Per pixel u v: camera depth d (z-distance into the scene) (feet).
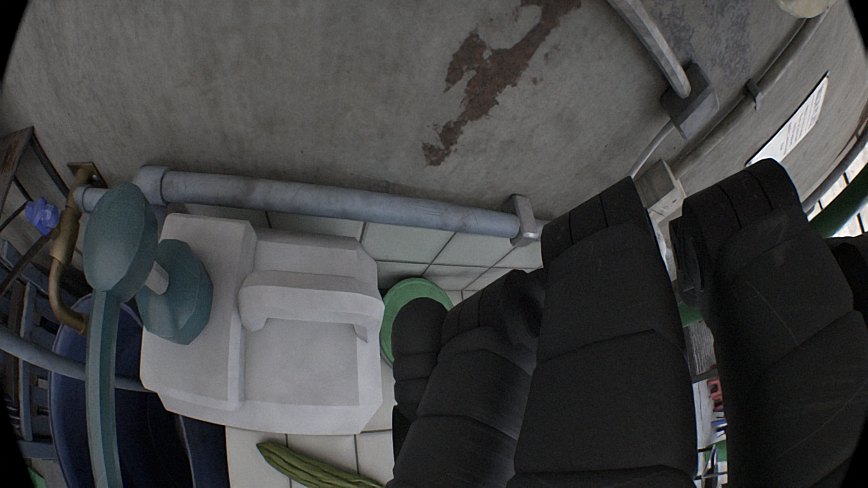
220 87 0.384
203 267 0.353
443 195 0.824
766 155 0.658
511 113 0.581
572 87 0.519
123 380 0.665
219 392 0.308
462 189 0.809
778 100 0.362
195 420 0.807
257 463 0.771
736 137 0.605
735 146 0.653
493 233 0.784
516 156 0.708
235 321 0.374
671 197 0.743
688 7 0.288
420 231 0.914
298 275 0.334
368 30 0.387
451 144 0.644
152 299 0.246
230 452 0.730
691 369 2.432
